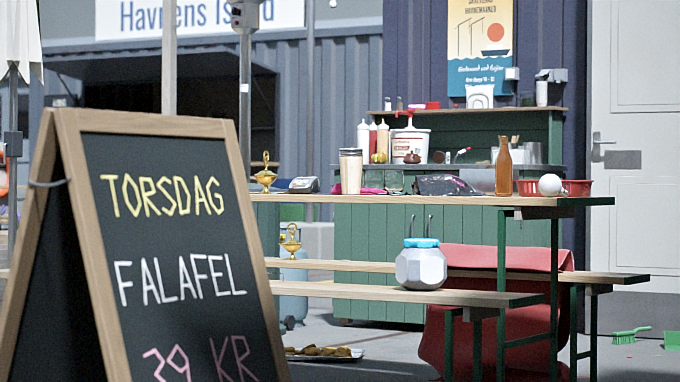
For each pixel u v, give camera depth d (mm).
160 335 2836
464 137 7709
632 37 7089
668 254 7002
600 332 7171
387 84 8028
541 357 5164
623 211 7110
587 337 7118
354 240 7476
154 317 2836
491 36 7664
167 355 2837
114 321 2719
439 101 7846
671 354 6427
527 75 7549
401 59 7982
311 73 12979
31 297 2898
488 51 7674
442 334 5398
